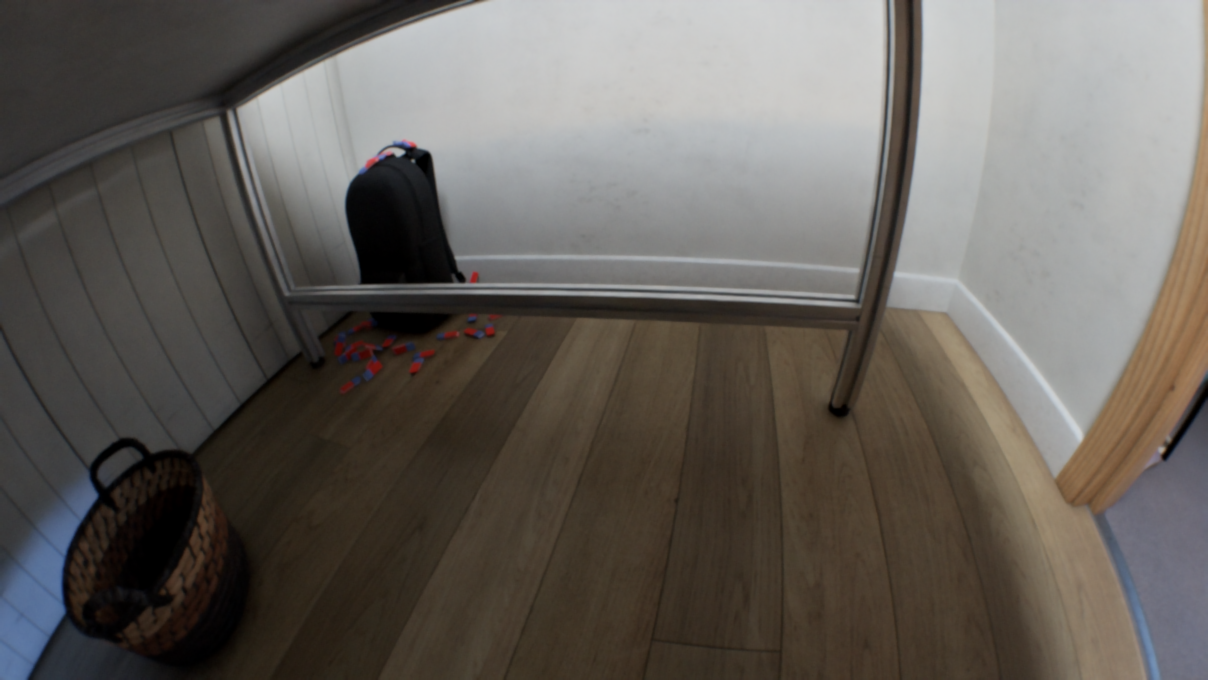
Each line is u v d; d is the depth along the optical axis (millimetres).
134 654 243
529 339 961
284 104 799
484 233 1153
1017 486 448
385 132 1036
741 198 931
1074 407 417
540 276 1173
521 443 684
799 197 891
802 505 525
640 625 412
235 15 259
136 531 352
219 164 659
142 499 376
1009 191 607
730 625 398
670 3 718
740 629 392
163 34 197
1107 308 347
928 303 913
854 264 938
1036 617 272
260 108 730
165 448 568
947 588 362
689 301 606
